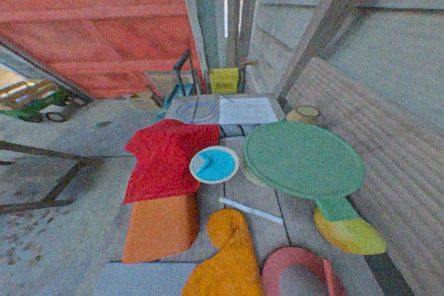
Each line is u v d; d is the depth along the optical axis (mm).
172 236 132
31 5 951
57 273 679
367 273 140
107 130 1457
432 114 142
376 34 195
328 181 104
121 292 133
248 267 129
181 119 337
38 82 1508
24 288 646
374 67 196
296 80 326
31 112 1337
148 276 141
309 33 234
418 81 152
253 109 357
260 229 170
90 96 1879
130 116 1629
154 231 135
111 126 1504
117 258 155
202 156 124
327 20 206
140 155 249
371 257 208
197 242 163
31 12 989
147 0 932
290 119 213
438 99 138
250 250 140
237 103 381
